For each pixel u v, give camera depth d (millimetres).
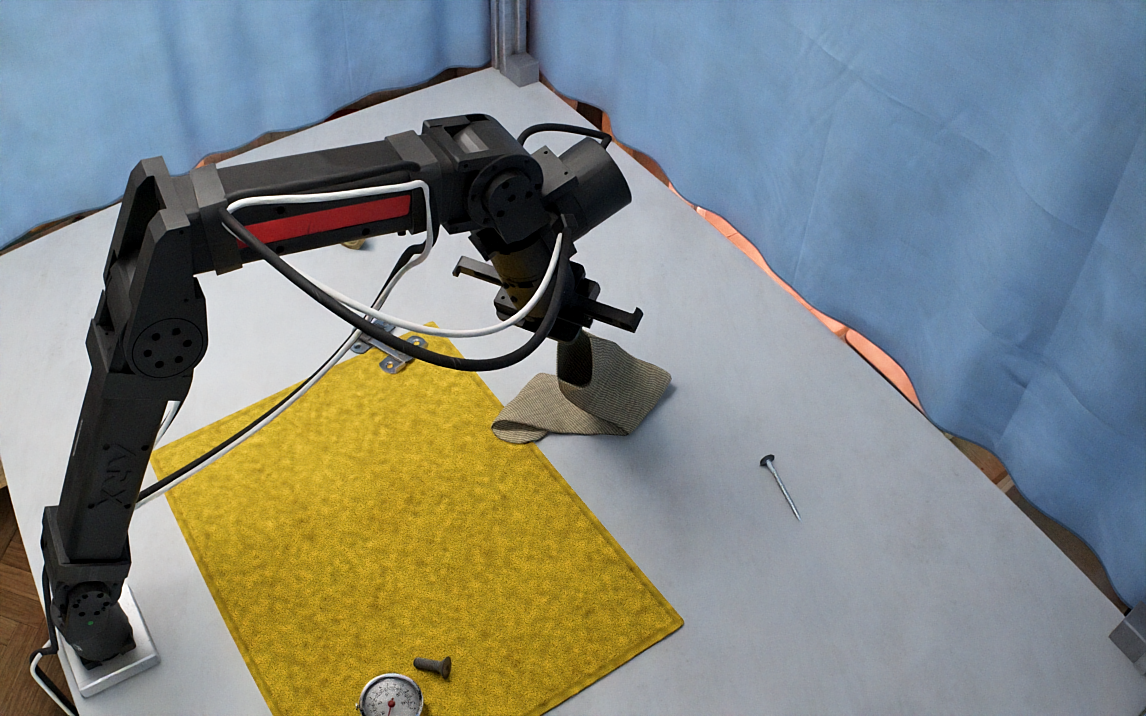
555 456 970
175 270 550
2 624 1763
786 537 910
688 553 897
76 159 1161
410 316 1096
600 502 934
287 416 989
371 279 1136
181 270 553
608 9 1262
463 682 800
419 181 615
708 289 1138
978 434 978
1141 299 723
